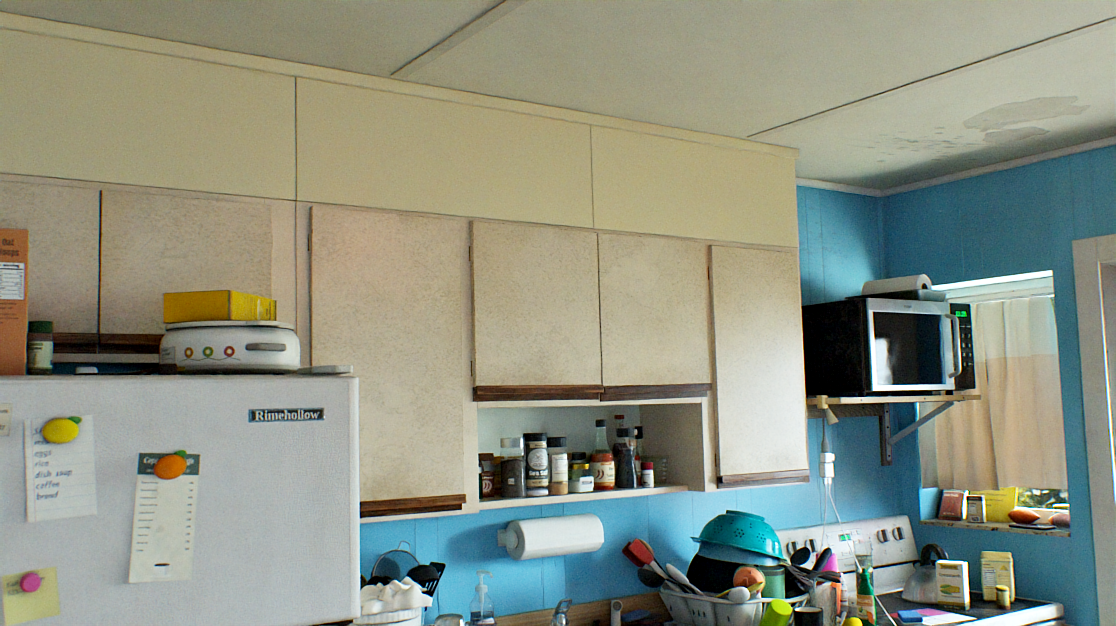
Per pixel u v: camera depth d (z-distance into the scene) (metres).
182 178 2.306
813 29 2.353
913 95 2.883
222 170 2.359
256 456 1.833
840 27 2.345
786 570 3.153
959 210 3.865
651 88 2.755
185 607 1.743
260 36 2.303
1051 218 3.568
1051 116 3.137
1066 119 3.176
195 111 2.336
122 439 1.711
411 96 2.650
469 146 2.735
